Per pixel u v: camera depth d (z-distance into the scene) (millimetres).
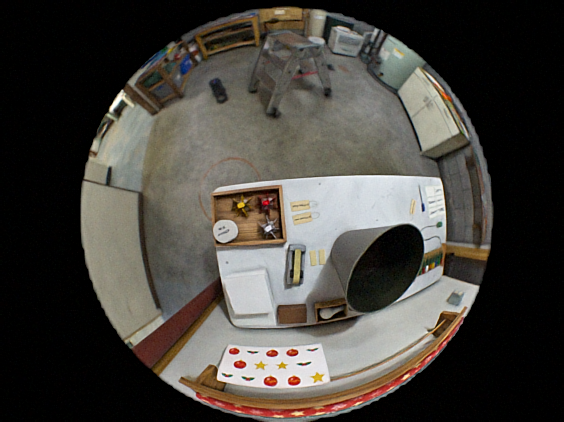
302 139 1406
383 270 494
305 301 631
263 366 296
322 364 289
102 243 645
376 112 1426
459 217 1094
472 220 822
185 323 503
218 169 1393
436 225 630
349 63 1458
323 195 645
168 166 1393
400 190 649
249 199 621
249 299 541
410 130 1425
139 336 1288
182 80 1297
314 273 635
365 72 1454
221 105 1418
